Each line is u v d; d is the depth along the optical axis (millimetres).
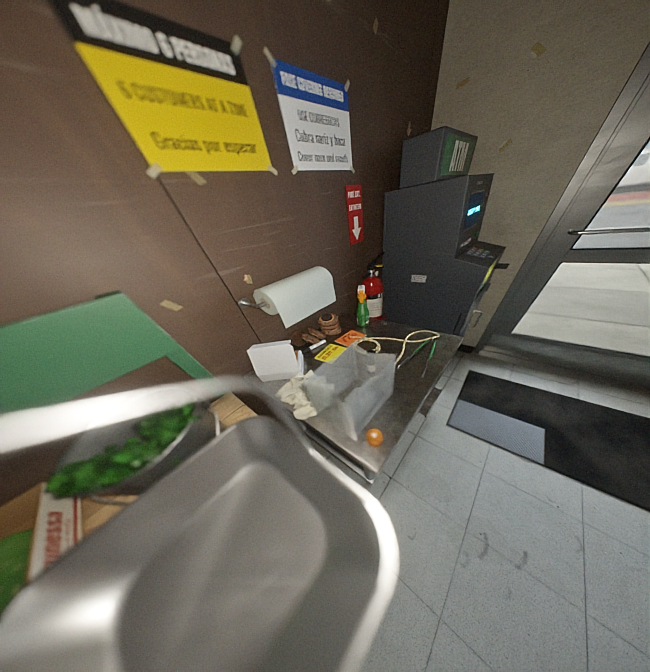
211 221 454
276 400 169
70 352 334
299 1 412
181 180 391
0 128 253
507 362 1476
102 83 290
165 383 523
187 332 512
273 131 472
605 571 660
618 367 1170
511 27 669
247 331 643
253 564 238
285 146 504
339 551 229
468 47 738
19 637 188
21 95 254
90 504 406
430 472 967
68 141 290
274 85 438
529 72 702
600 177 798
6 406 307
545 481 875
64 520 360
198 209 429
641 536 709
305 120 512
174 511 278
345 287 940
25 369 306
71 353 335
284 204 563
